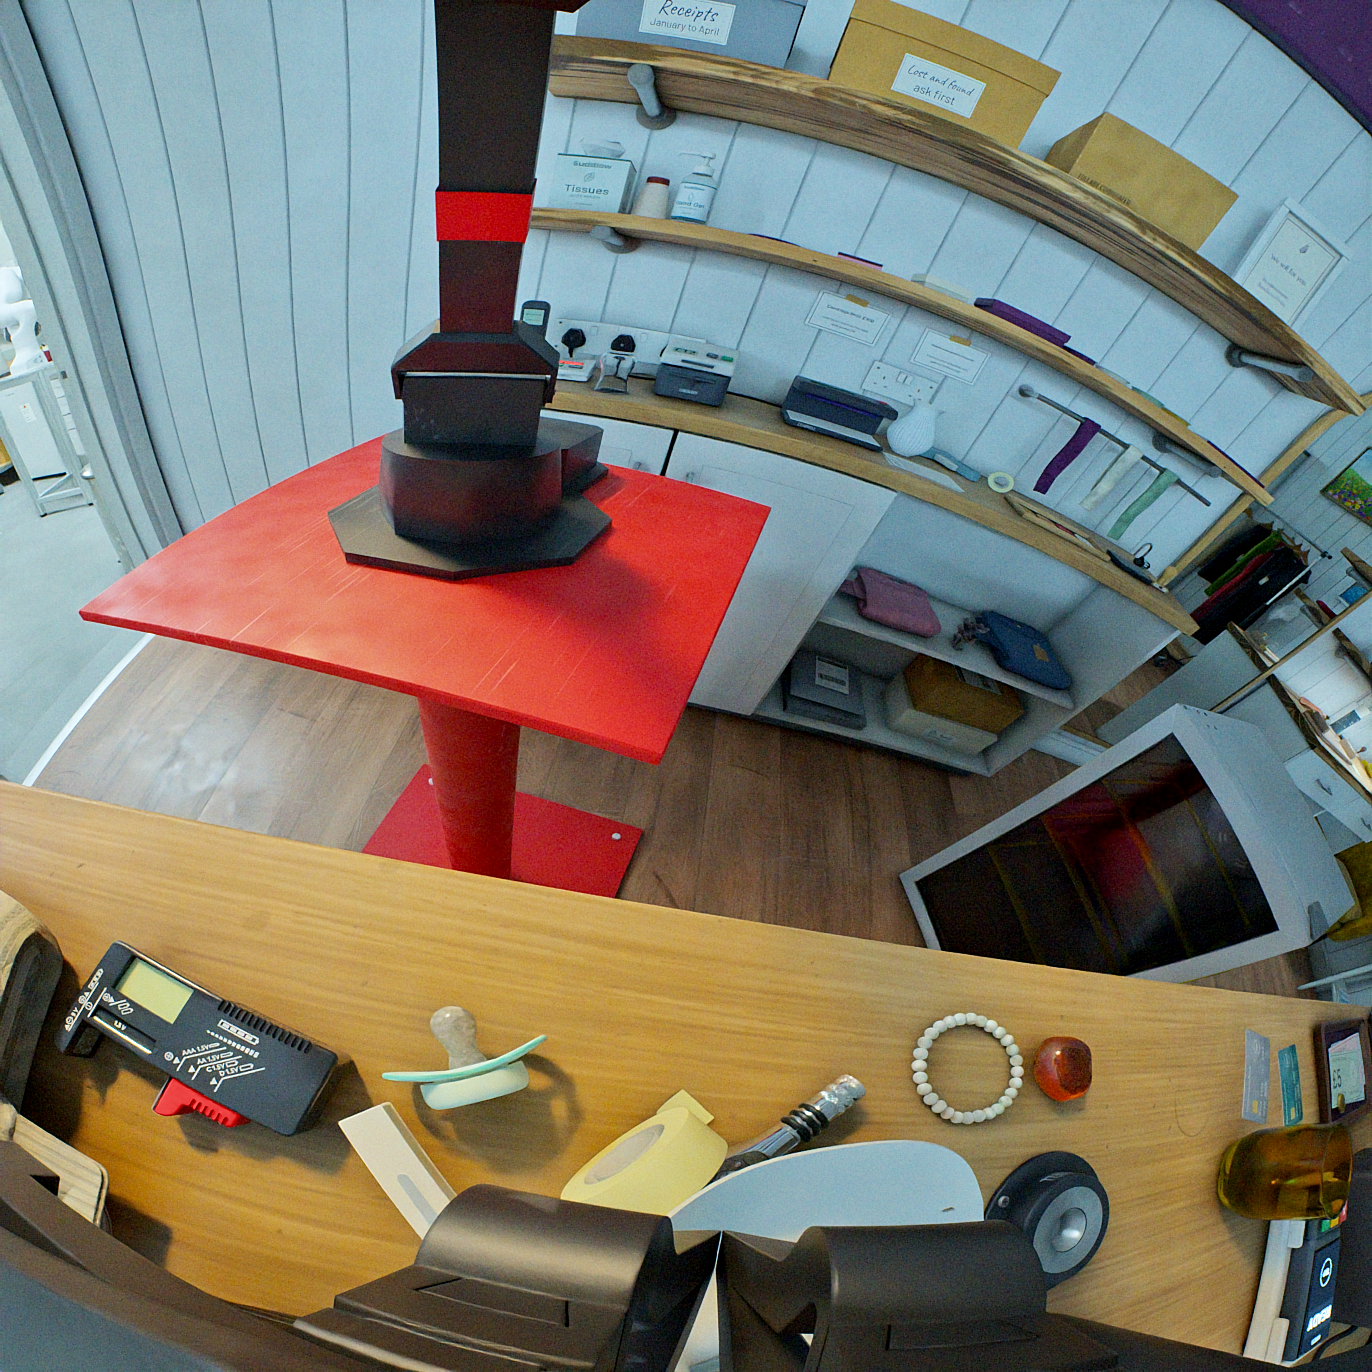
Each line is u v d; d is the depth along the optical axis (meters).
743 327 0.702
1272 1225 0.186
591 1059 0.209
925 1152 0.153
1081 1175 0.192
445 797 0.748
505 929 0.229
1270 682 1.109
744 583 1.044
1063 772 1.779
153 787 1.160
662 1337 0.059
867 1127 0.211
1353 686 0.951
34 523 1.665
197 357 0.711
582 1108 0.199
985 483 0.873
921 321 0.592
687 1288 0.061
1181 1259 0.181
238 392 0.845
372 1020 0.202
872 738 1.492
